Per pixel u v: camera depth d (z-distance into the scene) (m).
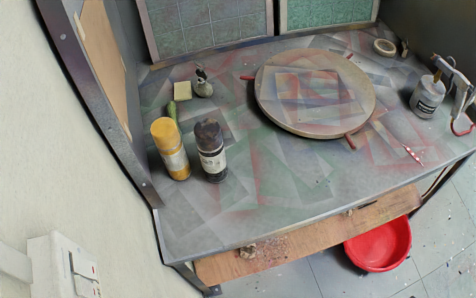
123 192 0.637
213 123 0.739
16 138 0.252
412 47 1.210
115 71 0.751
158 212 0.848
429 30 1.056
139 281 0.530
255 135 0.982
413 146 0.934
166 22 1.060
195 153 0.954
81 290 0.219
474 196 1.629
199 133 0.724
